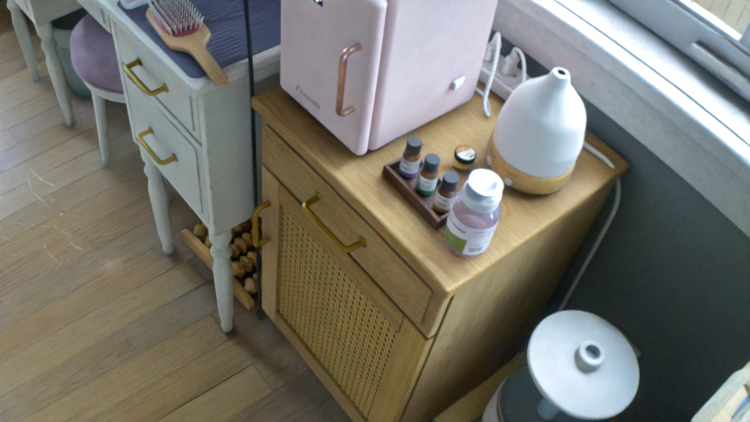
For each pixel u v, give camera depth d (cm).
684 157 81.9
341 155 95.4
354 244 96.5
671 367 102.8
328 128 95.7
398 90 86.2
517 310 112.4
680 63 81.8
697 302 92.3
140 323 168.3
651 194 92.0
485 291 93.4
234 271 168.2
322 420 150.7
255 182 122.3
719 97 77.8
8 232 187.7
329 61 86.7
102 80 154.9
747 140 73.3
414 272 88.8
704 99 77.7
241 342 163.1
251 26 106.7
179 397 156.8
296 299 133.3
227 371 159.3
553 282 114.0
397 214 89.0
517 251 89.2
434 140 95.8
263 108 102.1
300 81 95.7
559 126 79.0
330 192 98.5
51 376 162.4
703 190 81.3
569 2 90.2
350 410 134.0
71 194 193.2
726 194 78.0
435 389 117.9
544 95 79.0
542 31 94.2
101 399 158.1
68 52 199.4
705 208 83.9
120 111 210.3
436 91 91.2
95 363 163.4
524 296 108.5
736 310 85.7
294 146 99.2
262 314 157.1
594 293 113.2
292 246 122.7
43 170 199.4
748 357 86.7
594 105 94.2
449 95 93.7
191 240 175.8
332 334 125.9
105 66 153.2
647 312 103.1
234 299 169.7
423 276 85.4
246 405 154.3
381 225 88.7
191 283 173.3
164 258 178.2
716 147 74.7
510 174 87.1
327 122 95.0
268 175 115.1
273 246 128.7
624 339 92.6
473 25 84.5
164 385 158.7
